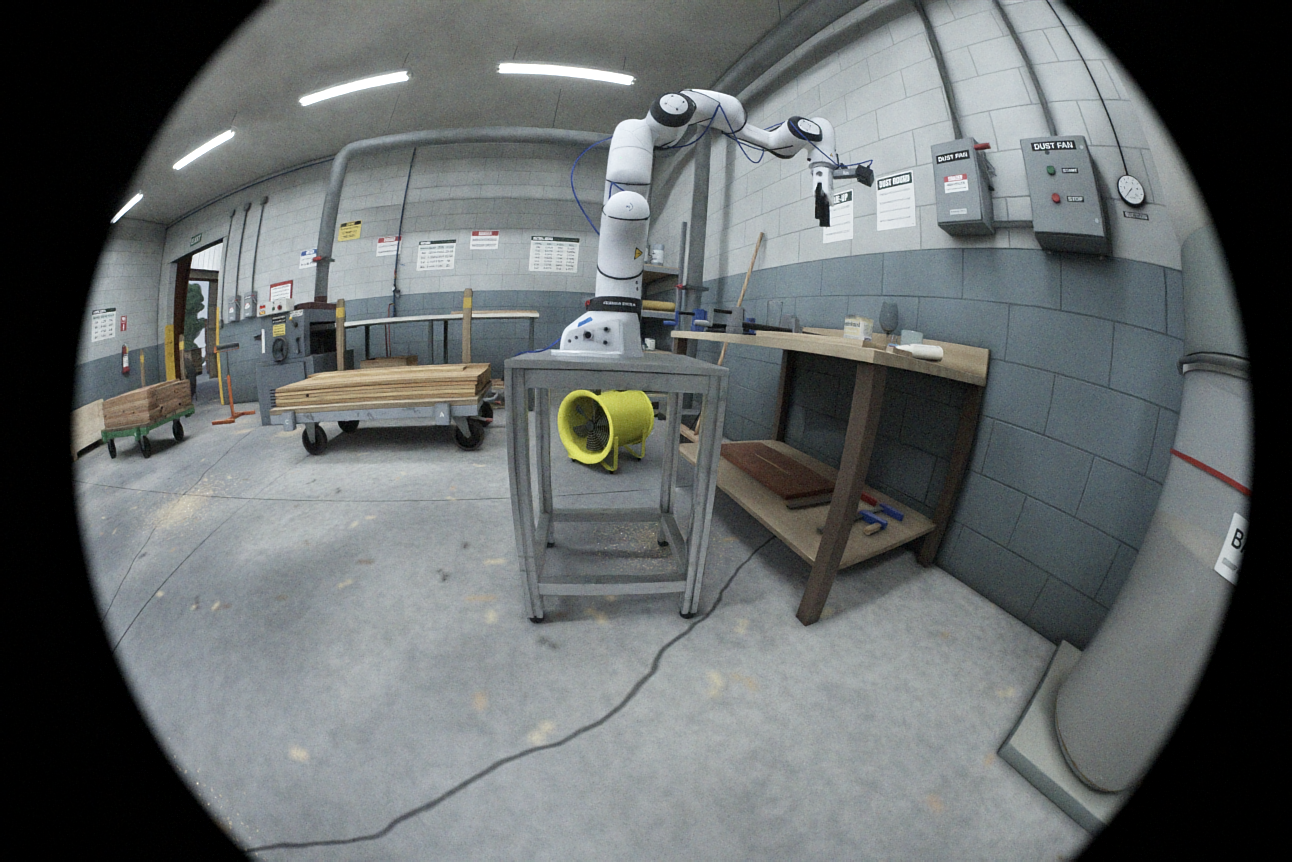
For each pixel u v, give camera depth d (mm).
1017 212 638
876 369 667
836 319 1597
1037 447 724
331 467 1478
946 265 984
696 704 625
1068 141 285
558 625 823
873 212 1258
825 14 801
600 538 1257
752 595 997
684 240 3206
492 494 1491
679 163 3228
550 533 1148
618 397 1885
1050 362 658
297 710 324
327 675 452
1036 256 625
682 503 1583
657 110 613
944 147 736
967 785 289
